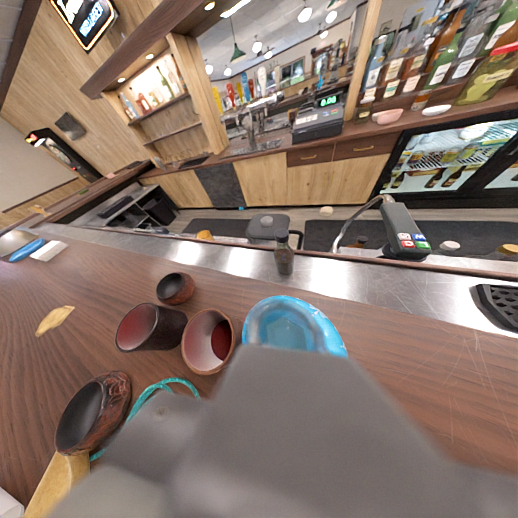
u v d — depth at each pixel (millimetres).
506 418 145
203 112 1652
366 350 204
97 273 536
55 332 394
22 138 3476
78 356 325
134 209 2254
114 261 560
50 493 179
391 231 337
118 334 236
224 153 1812
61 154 3281
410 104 1116
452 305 229
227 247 469
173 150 2425
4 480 218
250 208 2302
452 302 231
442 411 157
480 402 154
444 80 1043
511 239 1035
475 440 142
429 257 507
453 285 245
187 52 1383
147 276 445
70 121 2598
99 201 2126
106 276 507
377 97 1205
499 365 166
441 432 149
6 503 184
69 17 1283
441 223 1259
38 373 324
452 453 140
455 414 154
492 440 139
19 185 3498
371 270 298
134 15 1349
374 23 972
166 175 2219
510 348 172
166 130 2170
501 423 144
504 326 200
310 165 1420
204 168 1850
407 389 173
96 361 305
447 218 1278
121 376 244
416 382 174
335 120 1143
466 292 235
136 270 482
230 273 365
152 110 1801
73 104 2345
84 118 2505
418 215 1379
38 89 2328
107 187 1956
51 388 293
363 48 1060
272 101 1320
